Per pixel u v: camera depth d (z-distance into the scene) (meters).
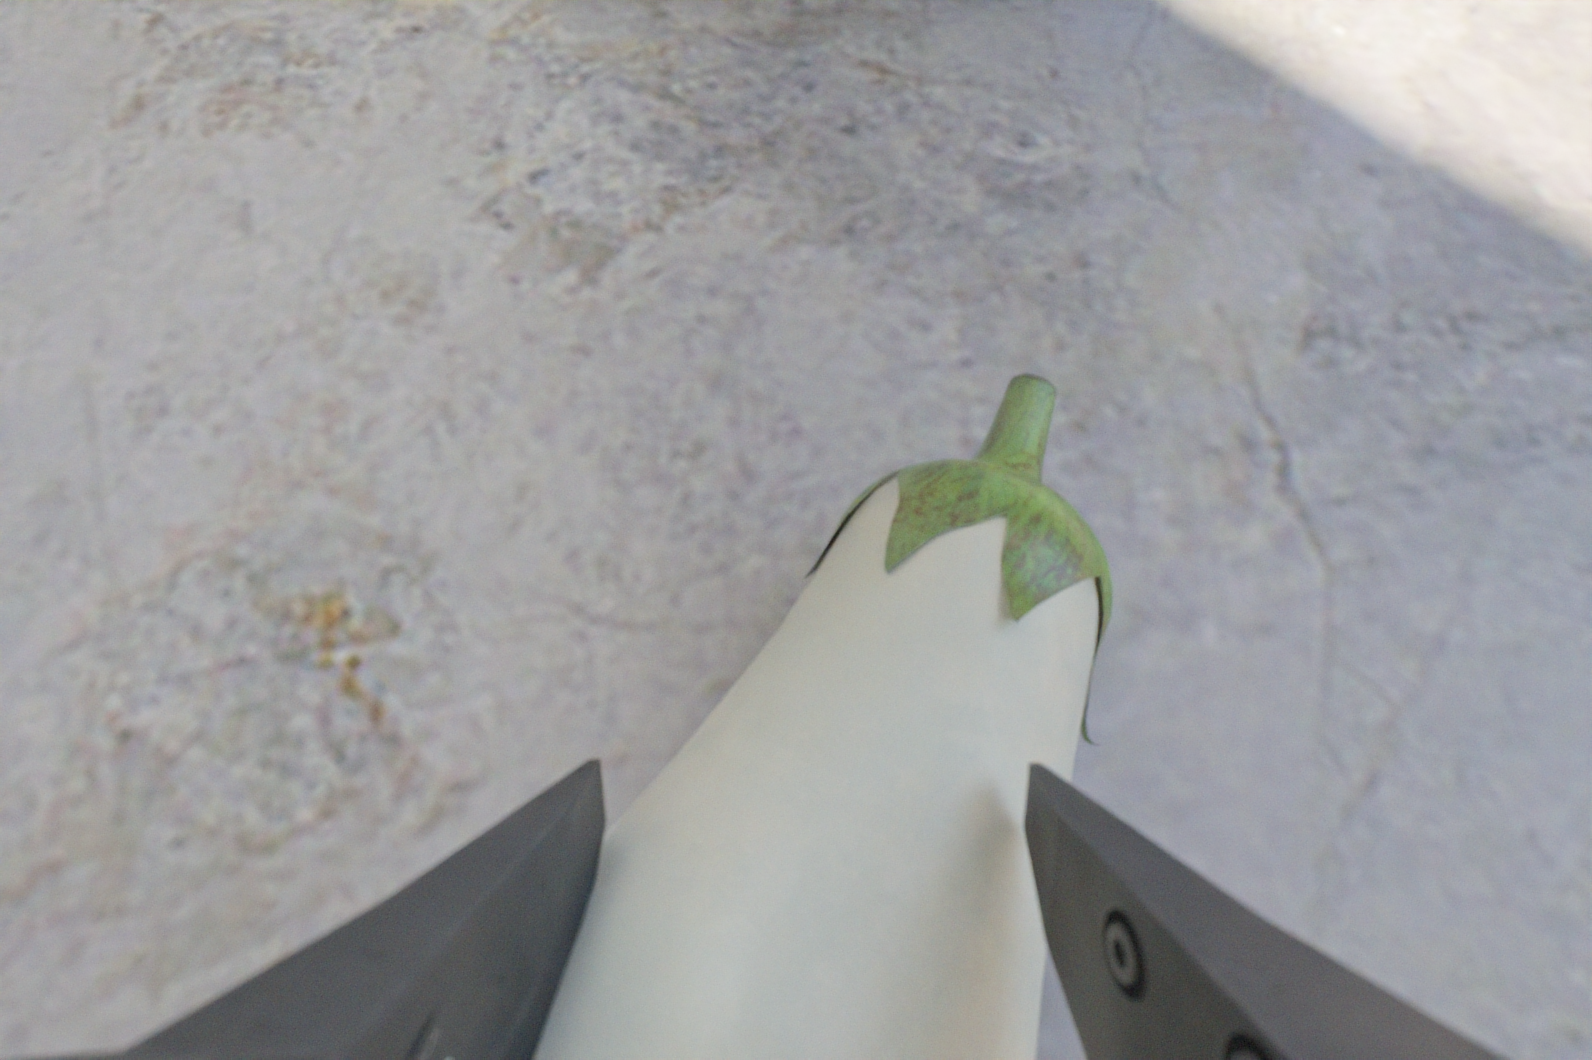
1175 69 0.247
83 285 0.216
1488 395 0.213
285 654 0.186
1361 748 0.184
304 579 0.192
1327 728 0.185
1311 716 0.186
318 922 0.169
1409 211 0.232
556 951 0.105
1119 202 0.231
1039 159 0.235
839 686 0.130
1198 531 0.200
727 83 0.242
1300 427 0.209
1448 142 0.240
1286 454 0.207
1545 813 0.180
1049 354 0.215
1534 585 0.197
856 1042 0.098
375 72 0.241
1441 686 0.189
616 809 0.177
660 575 0.194
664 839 0.119
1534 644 0.192
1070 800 0.109
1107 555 0.197
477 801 0.177
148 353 0.210
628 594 0.192
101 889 0.170
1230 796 0.180
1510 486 0.205
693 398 0.209
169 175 0.228
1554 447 0.209
